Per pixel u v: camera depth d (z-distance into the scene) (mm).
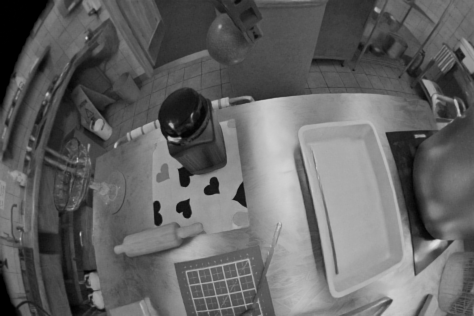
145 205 306
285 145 334
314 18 510
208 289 275
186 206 305
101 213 298
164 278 278
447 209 207
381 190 303
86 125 1160
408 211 306
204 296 272
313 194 269
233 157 327
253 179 319
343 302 274
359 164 326
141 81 1406
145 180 317
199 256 290
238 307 270
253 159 327
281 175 322
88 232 838
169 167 322
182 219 300
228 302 271
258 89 884
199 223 276
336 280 279
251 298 274
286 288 281
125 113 1333
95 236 285
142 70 1289
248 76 809
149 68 1357
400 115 363
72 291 719
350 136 336
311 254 293
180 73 1417
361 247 293
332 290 239
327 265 247
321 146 332
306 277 285
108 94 1292
